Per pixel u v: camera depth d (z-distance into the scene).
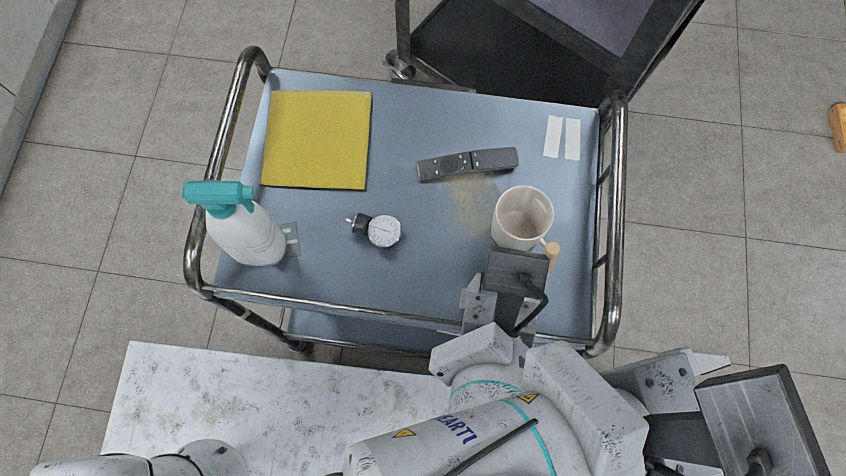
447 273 0.914
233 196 0.682
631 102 1.913
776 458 0.301
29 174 1.846
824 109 1.901
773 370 0.309
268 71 1.027
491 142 0.986
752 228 1.772
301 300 0.853
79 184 1.834
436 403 1.010
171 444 0.992
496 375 0.627
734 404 0.315
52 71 1.968
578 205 0.949
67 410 1.617
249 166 0.975
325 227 0.940
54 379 1.644
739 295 1.707
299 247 0.929
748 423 0.310
